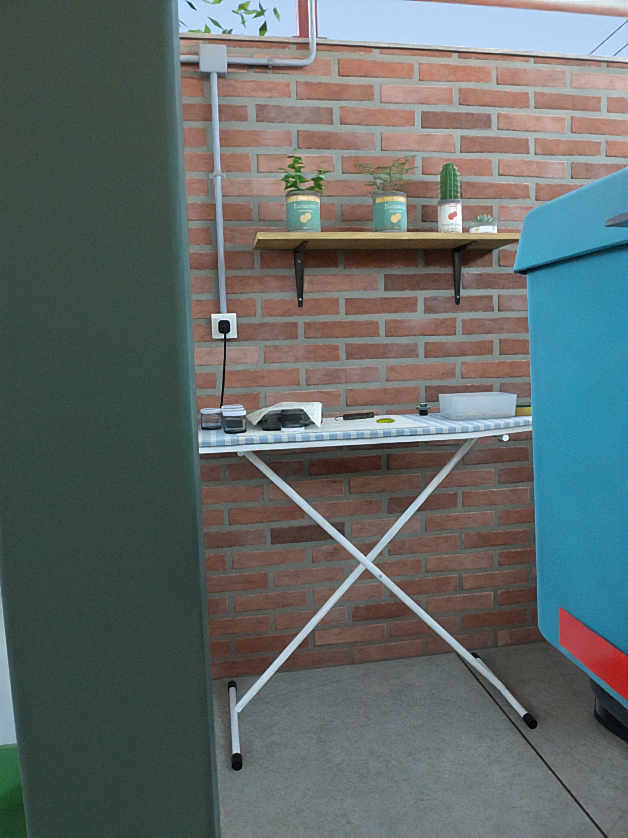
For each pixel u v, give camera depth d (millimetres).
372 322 1967
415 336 1997
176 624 159
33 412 148
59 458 150
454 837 1320
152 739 161
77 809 159
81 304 147
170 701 160
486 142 1968
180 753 162
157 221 148
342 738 1682
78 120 143
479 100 1950
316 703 1856
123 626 156
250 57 1826
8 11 138
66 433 149
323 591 2033
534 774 1509
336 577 2036
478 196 1981
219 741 1684
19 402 147
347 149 1900
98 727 158
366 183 1920
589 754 1574
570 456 411
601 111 2023
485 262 2008
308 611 2032
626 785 1454
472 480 2079
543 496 450
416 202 1953
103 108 143
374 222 1808
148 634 158
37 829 158
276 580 2003
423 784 1490
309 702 1862
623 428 355
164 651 159
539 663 2042
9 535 150
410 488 2045
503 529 2118
